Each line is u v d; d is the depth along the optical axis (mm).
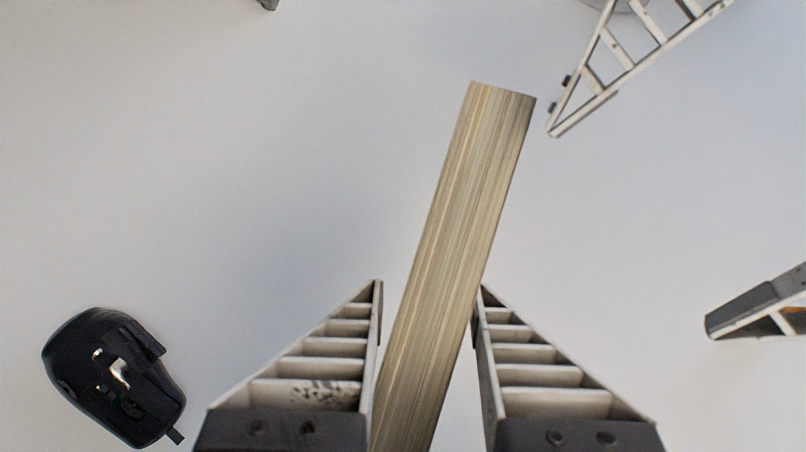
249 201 537
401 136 556
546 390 158
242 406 157
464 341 548
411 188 553
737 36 598
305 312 535
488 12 573
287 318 533
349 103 553
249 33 548
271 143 543
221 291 529
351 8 560
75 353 475
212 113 539
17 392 506
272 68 548
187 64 540
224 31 546
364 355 176
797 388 578
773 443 572
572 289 562
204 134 537
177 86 538
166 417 493
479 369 184
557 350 174
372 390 174
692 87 589
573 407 159
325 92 551
